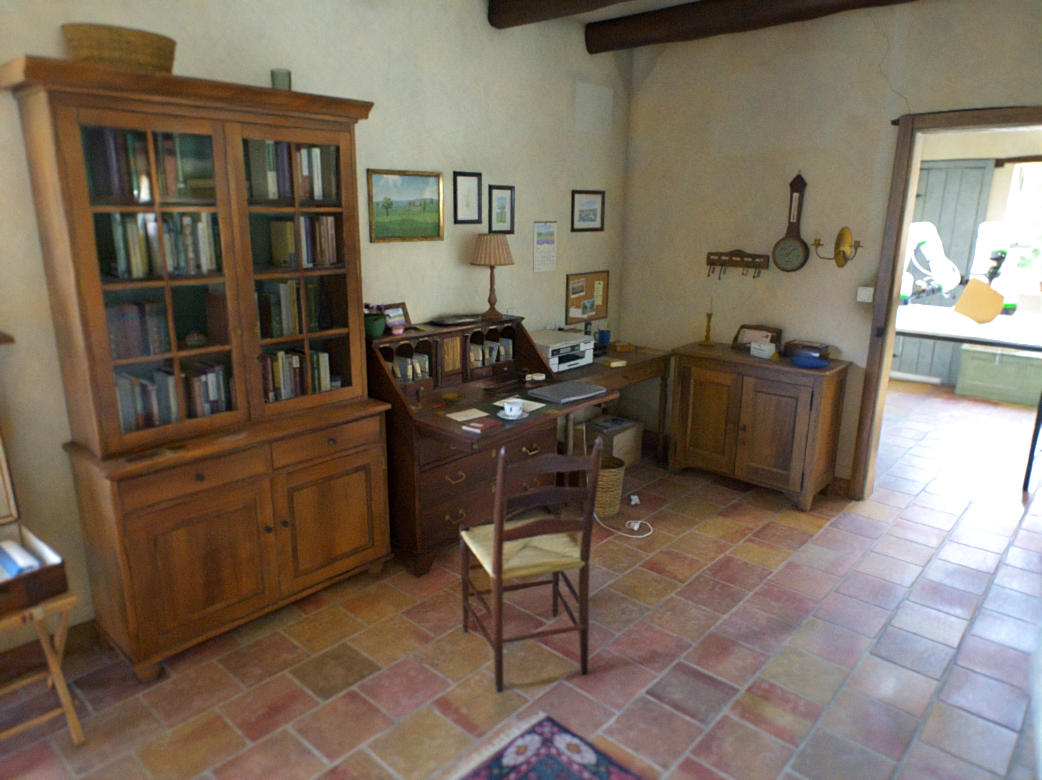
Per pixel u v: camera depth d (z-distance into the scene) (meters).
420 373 3.435
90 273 2.206
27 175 2.299
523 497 2.306
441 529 3.301
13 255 2.309
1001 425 5.604
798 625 2.887
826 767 2.152
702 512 3.948
